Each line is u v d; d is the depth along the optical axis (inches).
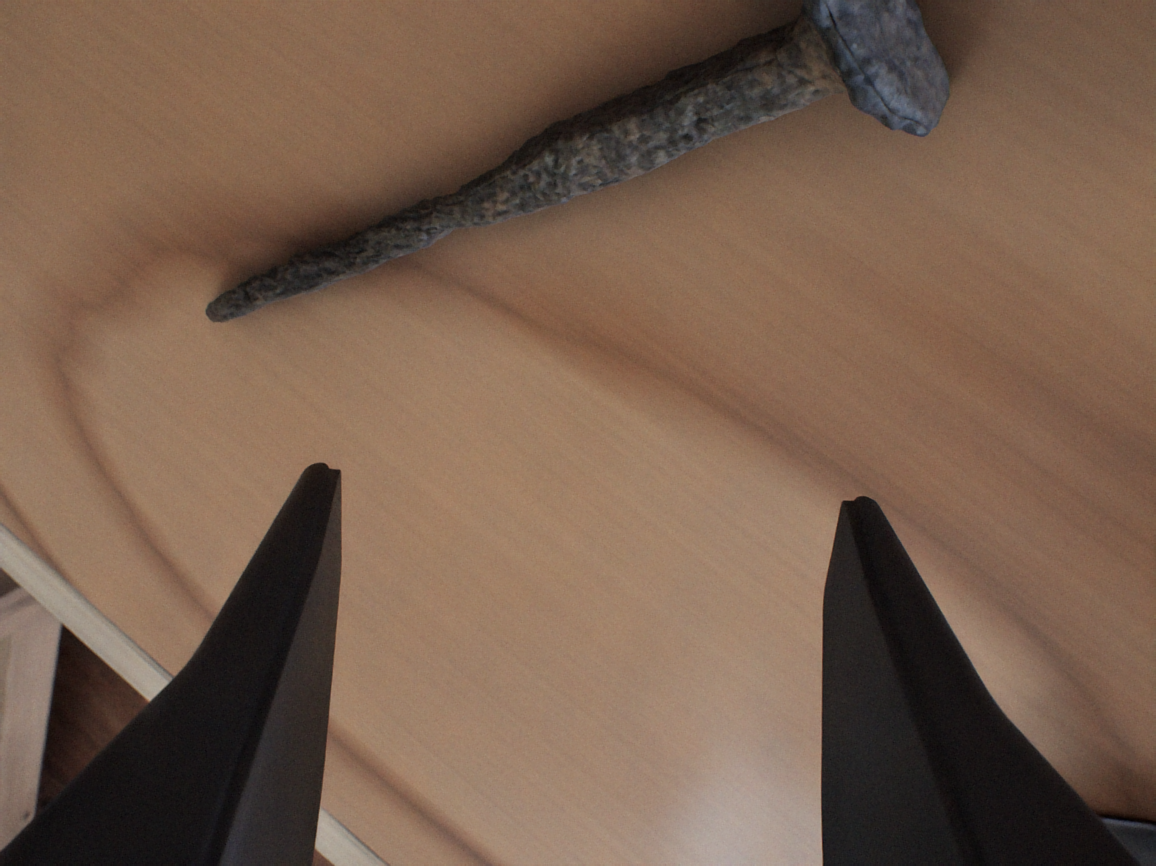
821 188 8.54
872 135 8.23
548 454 10.57
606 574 10.75
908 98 7.43
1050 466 8.47
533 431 10.56
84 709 98.43
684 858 11.58
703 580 10.27
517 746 12.11
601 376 10.01
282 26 10.26
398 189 10.31
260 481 12.51
